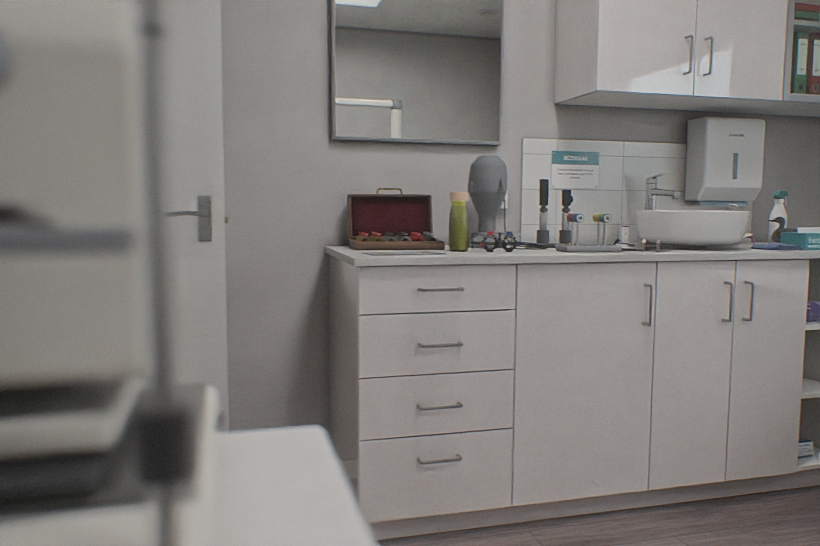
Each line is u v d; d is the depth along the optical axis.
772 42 2.591
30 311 0.506
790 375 2.444
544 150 2.734
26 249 0.366
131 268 0.522
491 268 2.105
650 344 2.280
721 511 2.380
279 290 2.517
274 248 2.498
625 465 2.297
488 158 2.454
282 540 0.595
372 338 2.026
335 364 2.453
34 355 0.510
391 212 2.535
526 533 2.211
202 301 2.292
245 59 2.412
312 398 2.586
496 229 2.719
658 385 2.303
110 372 0.529
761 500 2.472
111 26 0.513
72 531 0.462
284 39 2.441
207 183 2.263
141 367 0.535
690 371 2.331
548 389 2.195
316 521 0.631
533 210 2.745
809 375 2.738
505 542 2.151
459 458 2.096
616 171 2.827
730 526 2.268
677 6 2.471
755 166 2.849
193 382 2.308
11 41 0.486
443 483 2.129
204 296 2.293
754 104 2.717
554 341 2.185
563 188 2.771
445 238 2.667
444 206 2.654
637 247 2.583
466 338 2.105
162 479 0.388
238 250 2.465
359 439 2.044
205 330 2.304
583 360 2.219
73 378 0.525
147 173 0.381
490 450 2.161
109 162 0.509
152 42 0.375
